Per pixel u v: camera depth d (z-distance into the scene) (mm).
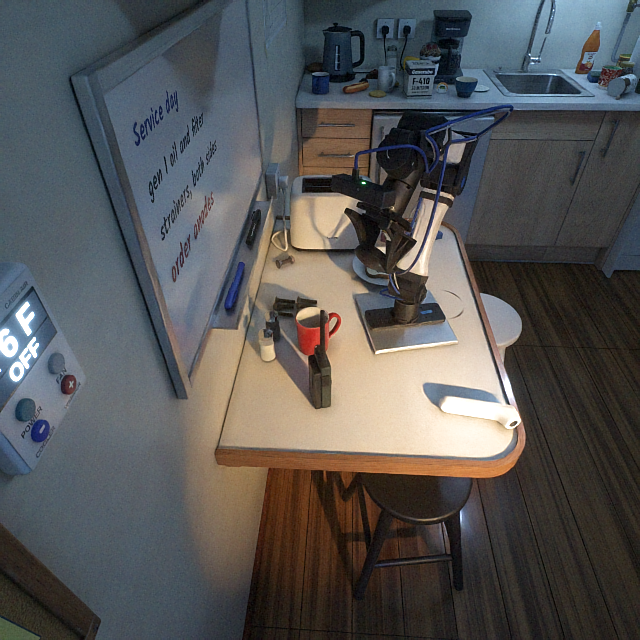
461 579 1348
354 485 1471
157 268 564
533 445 1755
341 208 1337
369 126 2157
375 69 2334
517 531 1512
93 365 448
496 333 1578
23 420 314
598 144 2149
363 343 1134
